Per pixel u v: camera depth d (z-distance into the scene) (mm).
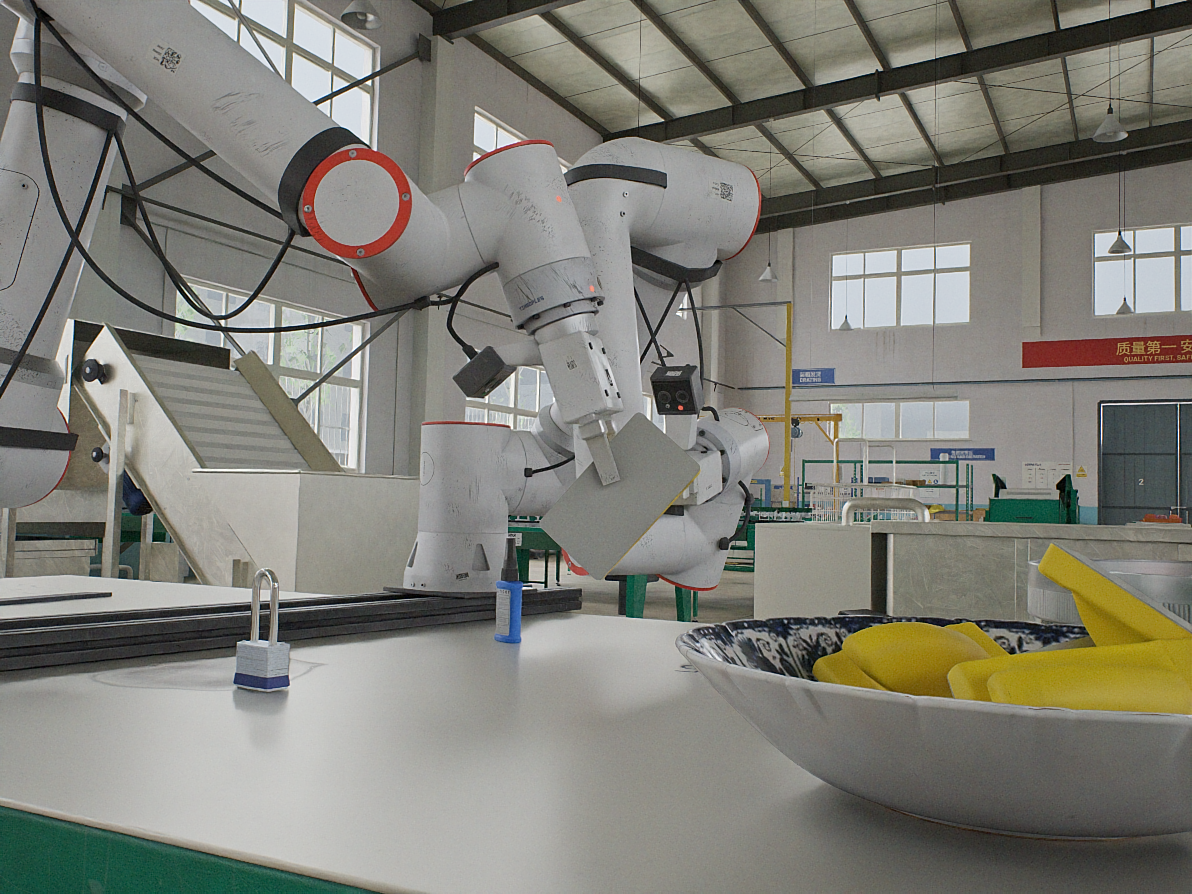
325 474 4026
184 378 4810
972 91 20959
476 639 1157
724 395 28729
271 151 780
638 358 1136
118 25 797
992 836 493
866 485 3986
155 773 568
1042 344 25240
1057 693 466
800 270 27997
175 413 4517
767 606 3737
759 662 661
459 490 1348
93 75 842
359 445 15485
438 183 16596
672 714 765
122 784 545
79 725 680
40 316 911
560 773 589
